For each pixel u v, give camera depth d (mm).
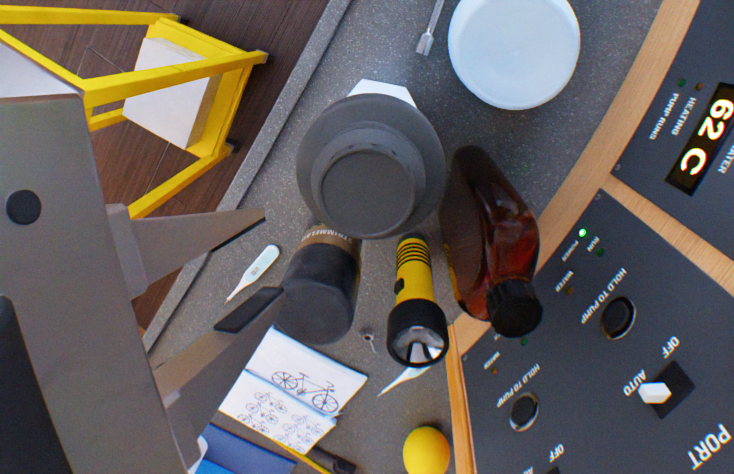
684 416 107
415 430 385
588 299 222
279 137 446
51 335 56
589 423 153
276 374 454
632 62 320
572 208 308
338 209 216
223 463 498
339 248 277
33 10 808
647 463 107
